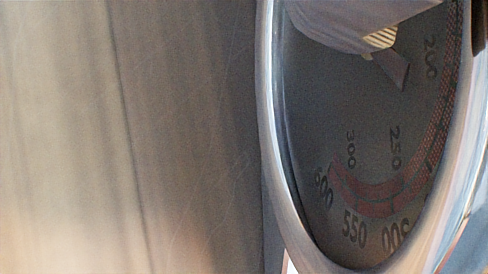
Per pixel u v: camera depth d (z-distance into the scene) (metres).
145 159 0.123
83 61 0.122
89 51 0.123
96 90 0.122
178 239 0.123
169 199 0.123
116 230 0.121
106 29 0.124
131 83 0.124
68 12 0.122
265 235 0.124
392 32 0.066
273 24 0.115
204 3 0.128
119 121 0.123
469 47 0.067
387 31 0.066
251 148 0.127
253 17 0.130
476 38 0.066
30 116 0.119
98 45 0.123
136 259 0.121
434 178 0.073
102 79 0.123
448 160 0.070
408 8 0.057
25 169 0.118
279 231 0.109
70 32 0.122
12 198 0.117
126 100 0.123
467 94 0.067
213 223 0.125
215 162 0.126
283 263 0.117
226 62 0.128
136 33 0.125
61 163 0.120
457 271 0.074
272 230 0.121
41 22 0.121
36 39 0.121
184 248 0.123
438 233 0.072
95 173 0.121
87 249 0.119
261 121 0.115
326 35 0.067
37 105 0.120
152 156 0.123
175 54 0.126
